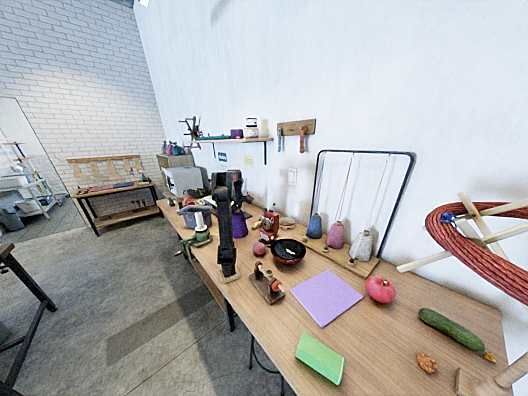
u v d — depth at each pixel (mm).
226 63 1296
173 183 2027
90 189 2747
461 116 523
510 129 466
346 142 802
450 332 494
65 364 1158
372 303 614
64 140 2552
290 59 893
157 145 3342
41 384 1064
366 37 637
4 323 1438
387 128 669
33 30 2114
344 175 855
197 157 2359
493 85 466
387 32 591
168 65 2179
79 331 1360
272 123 1120
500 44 441
